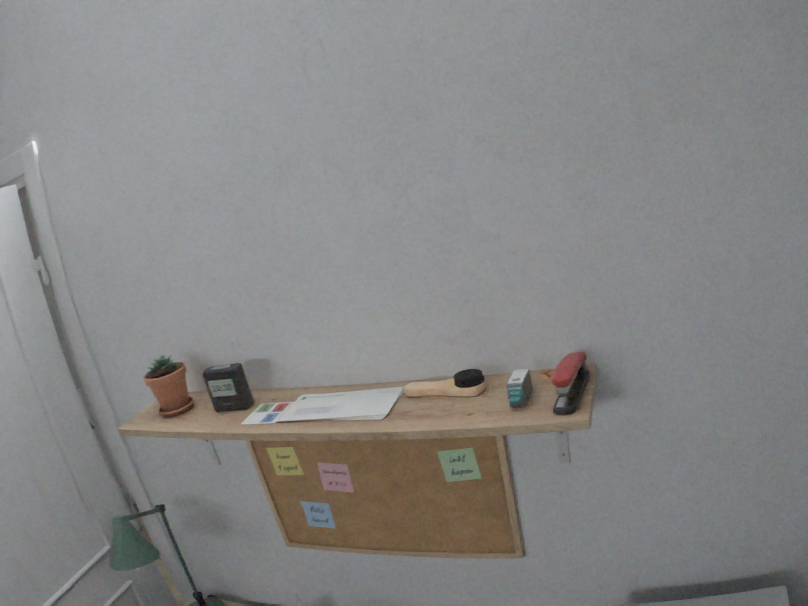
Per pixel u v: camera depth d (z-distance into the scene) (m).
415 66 0.990
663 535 1.111
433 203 1.058
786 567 1.036
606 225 0.972
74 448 1.462
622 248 0.974
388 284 1.134
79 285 1.424
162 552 1.661
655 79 0.868
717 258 0.922
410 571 1.352
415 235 1.087
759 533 1.037
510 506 1.184
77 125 1.271
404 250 1.103
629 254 0.973
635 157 0.920
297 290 1.202
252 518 1.469
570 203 0.981
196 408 1.274
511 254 1.041
